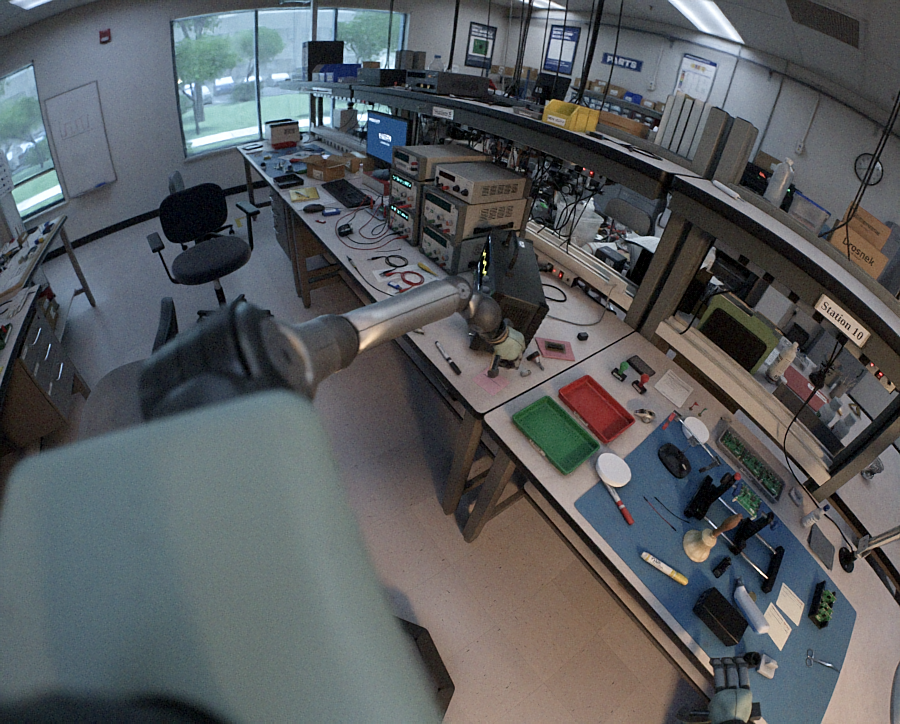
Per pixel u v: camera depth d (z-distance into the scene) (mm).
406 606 1261
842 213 2034
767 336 993
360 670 84
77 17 1335
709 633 548
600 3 798
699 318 1393
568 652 1167
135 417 916
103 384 970
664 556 676
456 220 1188
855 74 1082
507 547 1471
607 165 815
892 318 432
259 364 210
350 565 109
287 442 132
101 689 57
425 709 84
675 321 1183
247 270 2704
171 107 2748
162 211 1545
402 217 1460
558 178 1633
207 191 1690
